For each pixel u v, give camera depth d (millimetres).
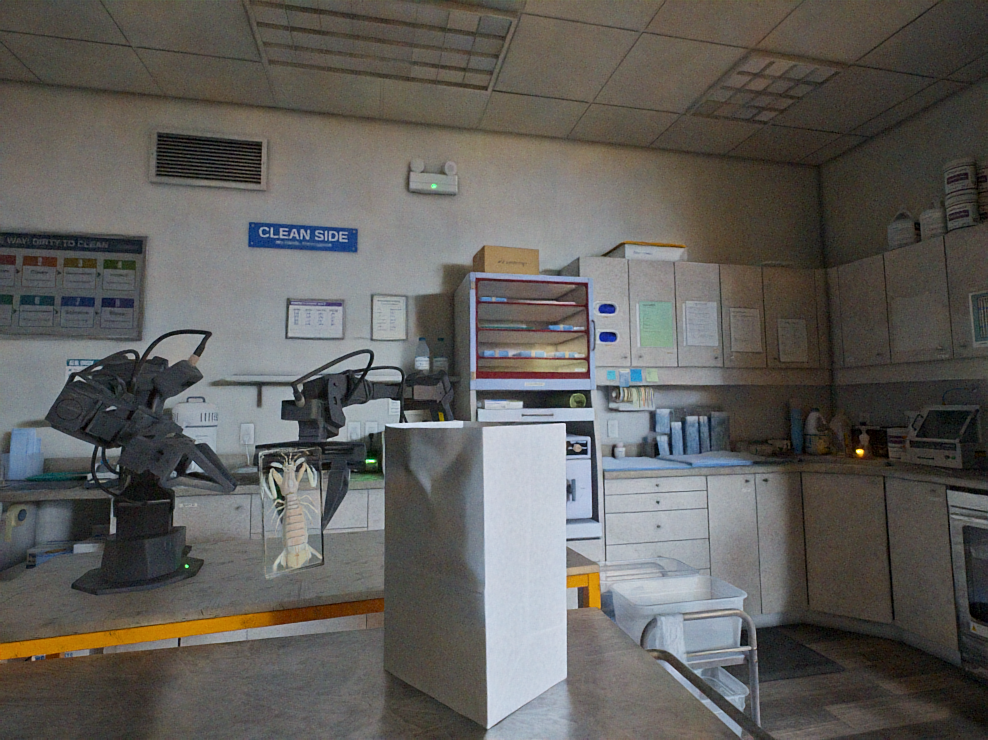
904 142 3343
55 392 2795
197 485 642
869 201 3575
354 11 2383
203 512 2337
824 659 2551
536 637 671
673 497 2826
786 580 2929
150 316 2924
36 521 2717
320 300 3116
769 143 3631
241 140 3086
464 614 632
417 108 3170
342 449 749
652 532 2783
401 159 3304
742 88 2960
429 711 631
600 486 2747
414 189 3255
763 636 2806
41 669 739
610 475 2738
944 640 2496
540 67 2792
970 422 2766
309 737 584
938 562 2526
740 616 1312
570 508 2715
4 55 2665
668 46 2634
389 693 671
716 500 2879
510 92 3025
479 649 613
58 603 893
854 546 2848
